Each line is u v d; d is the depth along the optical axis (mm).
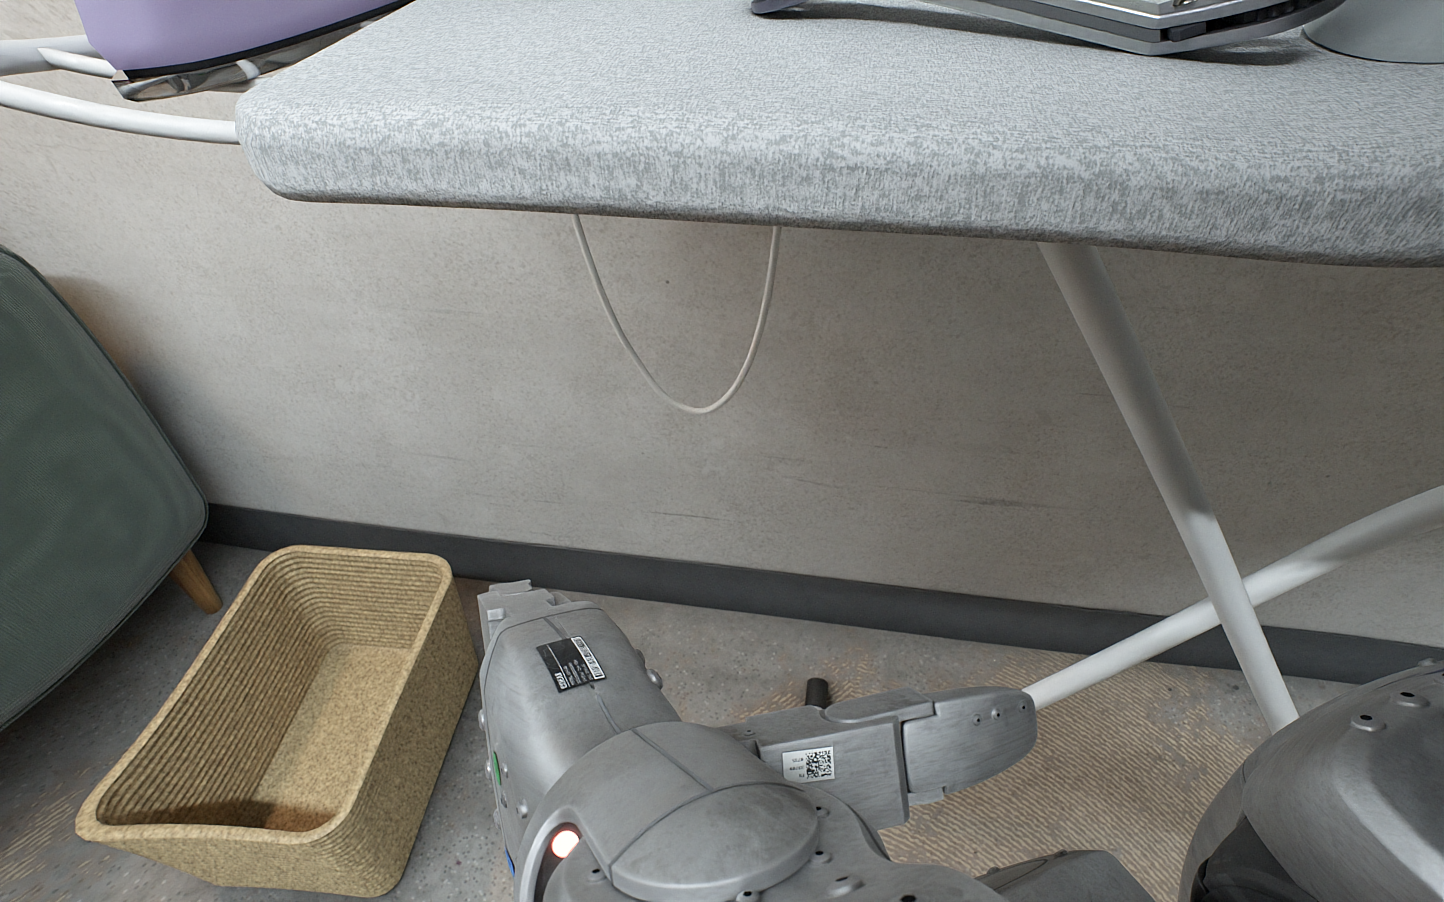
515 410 951
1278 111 194
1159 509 892
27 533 837
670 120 197
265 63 294
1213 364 757
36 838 937
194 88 277
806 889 113
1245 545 907
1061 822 915
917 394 839
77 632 894
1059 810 926
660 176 201
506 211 771
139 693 1059
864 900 99
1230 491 857
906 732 199
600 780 145
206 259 871
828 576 1066
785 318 801
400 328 894
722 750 150
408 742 872
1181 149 181
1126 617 1018
